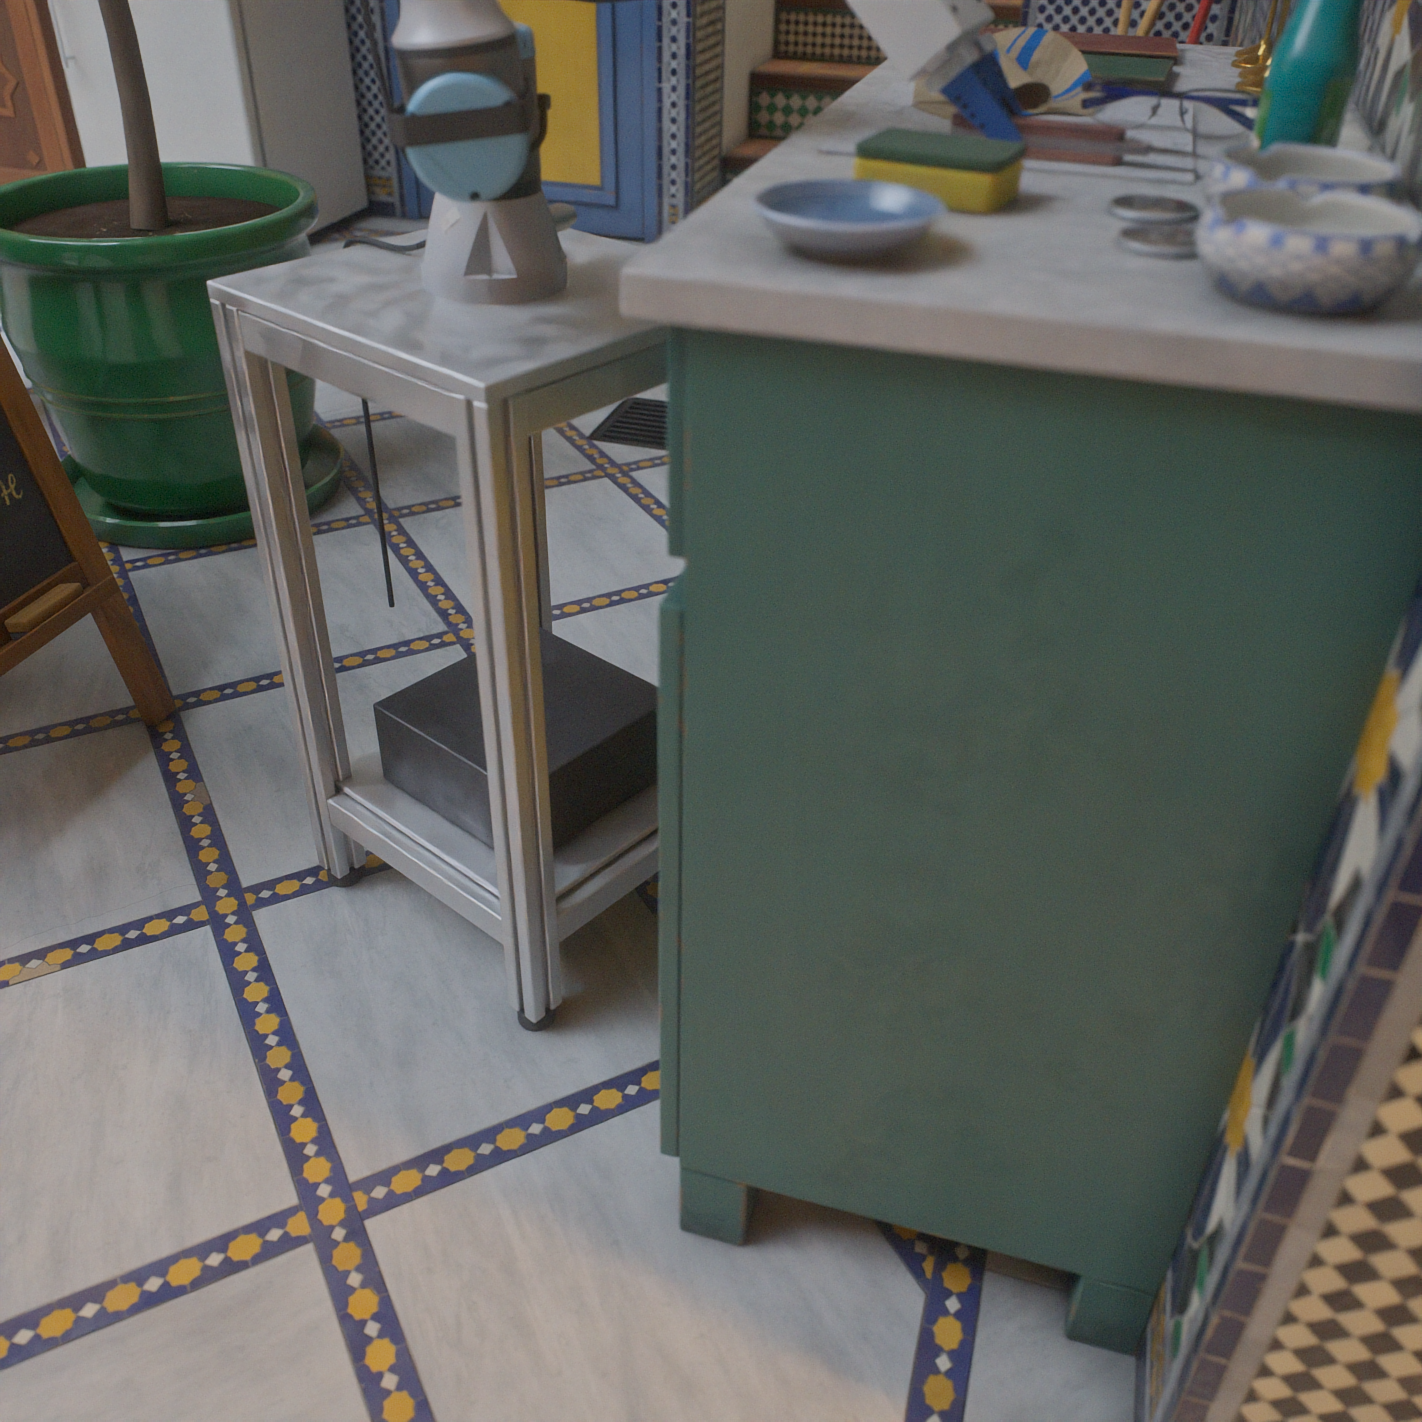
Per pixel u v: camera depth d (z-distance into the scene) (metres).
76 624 2.030
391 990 1.418
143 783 1.706
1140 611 0.738
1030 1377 1.081
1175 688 0.757
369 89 3.843
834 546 0.771
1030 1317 1.124
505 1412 1.049
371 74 3.818
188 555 2.221
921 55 0.893
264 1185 1.216
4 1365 1.072
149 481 2.202
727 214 0.803
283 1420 1.040
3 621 1.574
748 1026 1.014
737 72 3.965
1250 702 0.748
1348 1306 0.797
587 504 2.414
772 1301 1.131
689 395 0.747
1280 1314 0.818
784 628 0.812
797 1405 1.058
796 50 4.277
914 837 0.869
